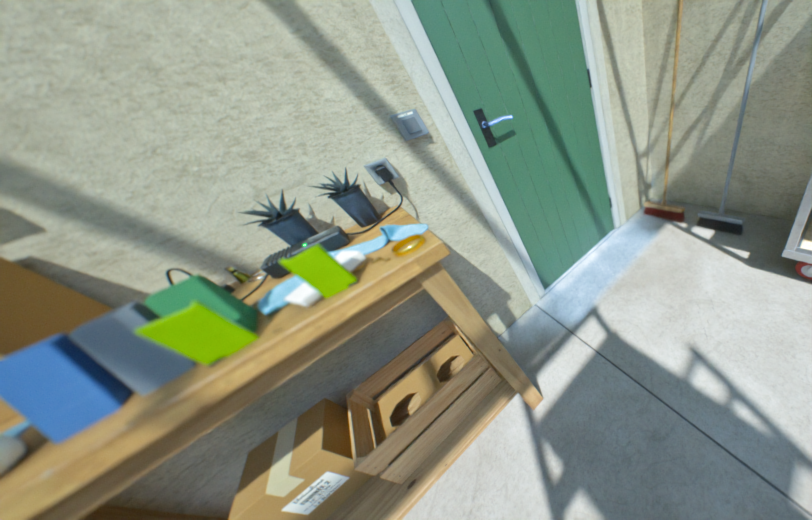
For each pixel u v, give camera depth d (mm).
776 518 660
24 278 460
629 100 1614
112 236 533
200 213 601
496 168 1120
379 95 767
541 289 1531
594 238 1796
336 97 705
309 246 617
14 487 291
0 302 419
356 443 715
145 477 654
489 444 968
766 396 873
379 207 845
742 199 1679
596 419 946
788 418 813
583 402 1005
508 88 1058
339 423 795
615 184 1757
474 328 704
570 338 1259
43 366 337
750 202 1654
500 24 967
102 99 487
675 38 1429
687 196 1955
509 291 1351
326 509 736
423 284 570
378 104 771
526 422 998
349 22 683
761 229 1545
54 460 310
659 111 1729
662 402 939
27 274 467
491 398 913
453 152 954
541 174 1305
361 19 697
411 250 530
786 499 681
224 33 558
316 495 705
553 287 1596
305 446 696
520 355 1253
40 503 298
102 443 316
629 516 728
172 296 397
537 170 1280
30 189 465
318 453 677
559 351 1216
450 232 1038
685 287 1335
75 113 474
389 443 703
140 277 569
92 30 464
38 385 333
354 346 908
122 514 613
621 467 818
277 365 442
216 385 371
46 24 438
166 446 379
